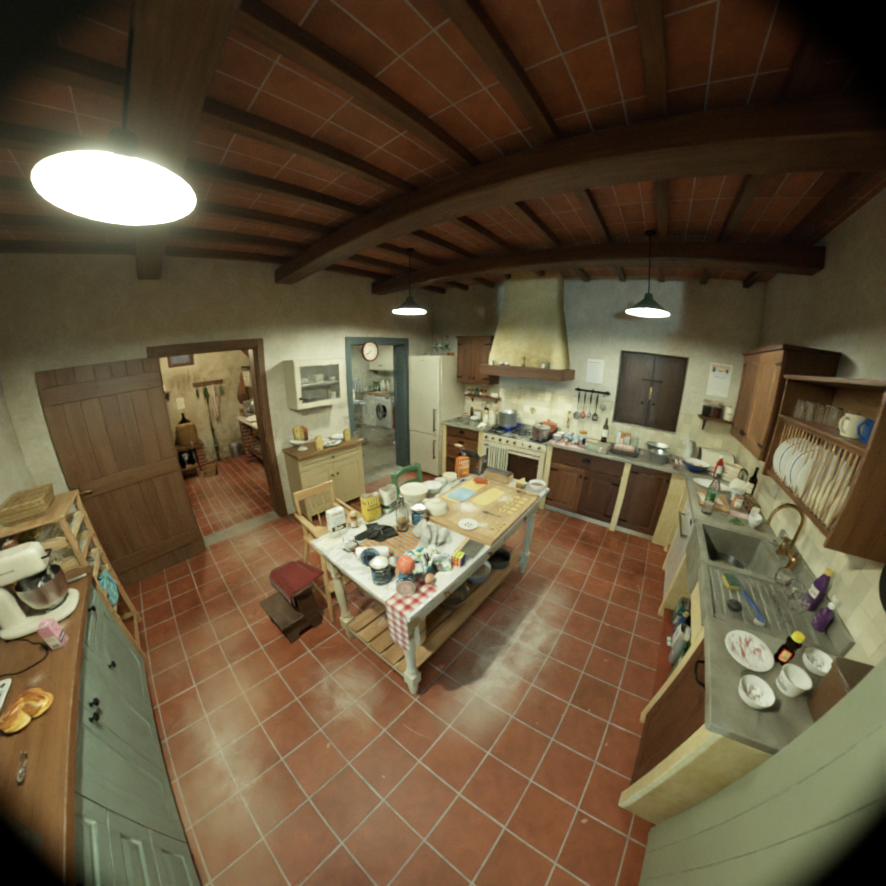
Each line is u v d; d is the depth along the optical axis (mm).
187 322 2129
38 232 906
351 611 2100
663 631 1662
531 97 677
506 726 1279
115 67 364
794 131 414
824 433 758
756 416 1471
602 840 698
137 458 1946
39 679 490
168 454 2185
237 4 262
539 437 3523
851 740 242
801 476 894
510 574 2549
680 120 600
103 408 1652
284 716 1251
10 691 417
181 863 465
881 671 248
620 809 798
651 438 3126
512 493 2170
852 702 277
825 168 461
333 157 1033
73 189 325
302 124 833
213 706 1205
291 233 1956
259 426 3093
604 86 614
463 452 2639
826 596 761
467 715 1353
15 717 351
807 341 1264
